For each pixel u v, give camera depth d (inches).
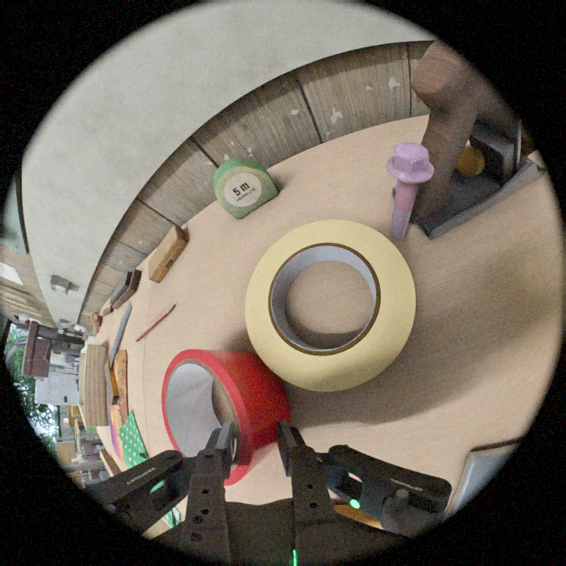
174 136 7.08
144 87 3.90
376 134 6.90
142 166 8.00
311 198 7.18
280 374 4.15
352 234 4.61
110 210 9.91
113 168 7.14
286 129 8.70
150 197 11.08
